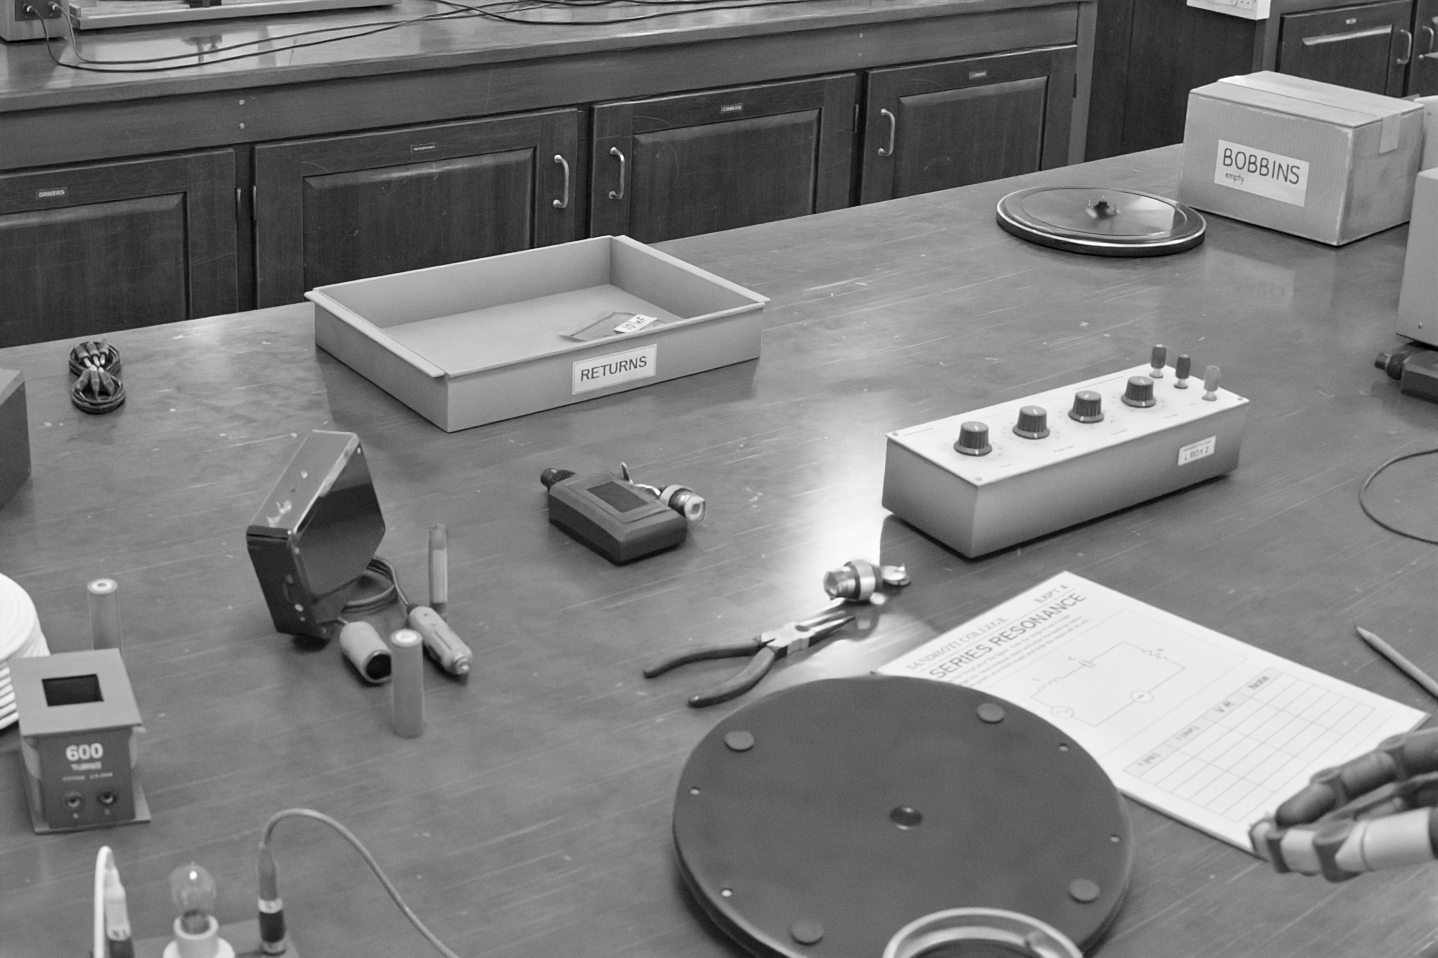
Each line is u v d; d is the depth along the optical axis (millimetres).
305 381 1602
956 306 1864
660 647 1173
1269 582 1264
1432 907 870
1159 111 4615
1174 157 2487
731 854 898
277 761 1013
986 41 3764
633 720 1082
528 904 894
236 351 1663
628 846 950
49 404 1511
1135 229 2082
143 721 1042
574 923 879
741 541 1331
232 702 1074
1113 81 4737
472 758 1031
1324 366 1700
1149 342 1766
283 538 1120
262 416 1520
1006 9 3765
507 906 891
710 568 1287
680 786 947
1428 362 1621
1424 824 647
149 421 1492
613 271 1883
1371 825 666
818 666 1153
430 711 1081
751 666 1135
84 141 2697
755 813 929
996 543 1307
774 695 1024
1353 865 664
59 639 1129
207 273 2834
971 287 1925
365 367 1614
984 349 1743
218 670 1110
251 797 974
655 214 3323
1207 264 2016
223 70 2810
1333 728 1057
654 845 952
